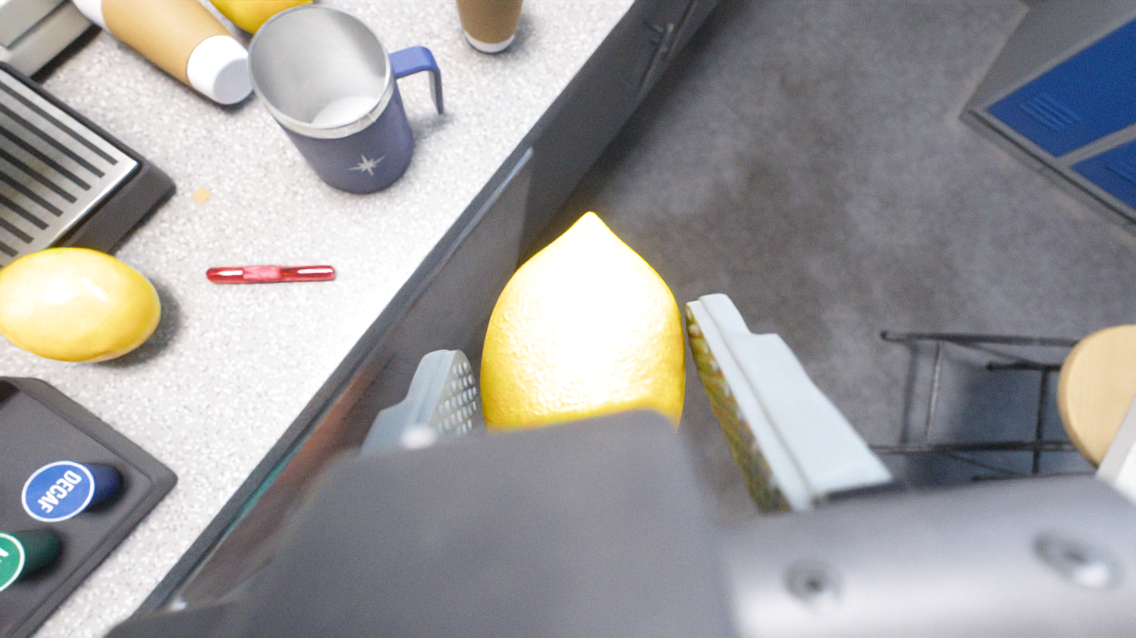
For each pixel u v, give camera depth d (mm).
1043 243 1585
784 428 81
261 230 398
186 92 406
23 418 356
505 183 501
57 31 381
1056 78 1383
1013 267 1559
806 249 1478
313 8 327
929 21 1648
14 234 340
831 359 1439
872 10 1627
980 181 1589
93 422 354
